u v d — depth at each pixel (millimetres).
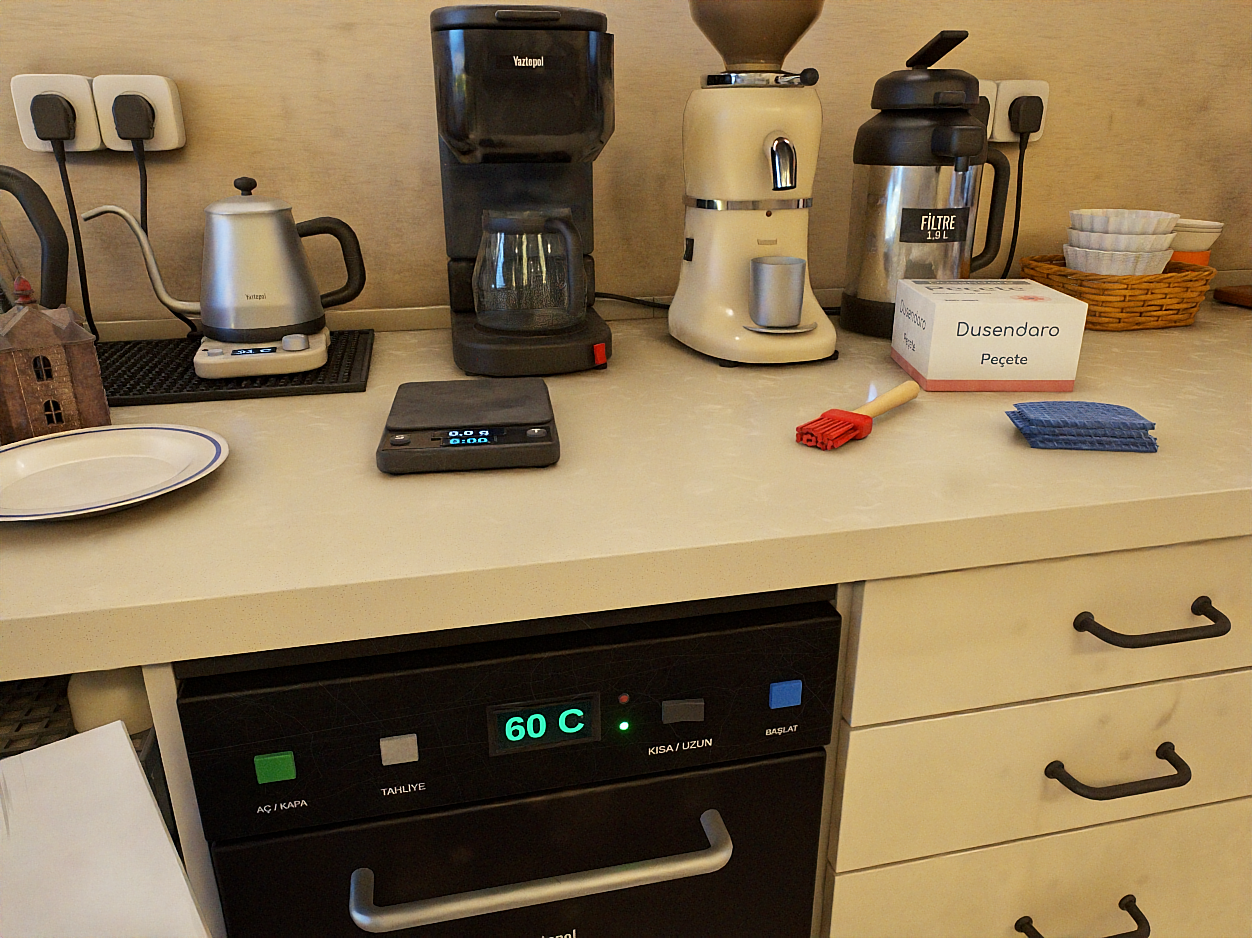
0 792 423
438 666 610
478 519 636
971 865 792
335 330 1170
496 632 631
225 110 1088
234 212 966
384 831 644
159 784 682
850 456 752
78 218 1093
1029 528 651
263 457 756
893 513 643
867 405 824
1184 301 1193
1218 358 1054
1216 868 870
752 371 1009
